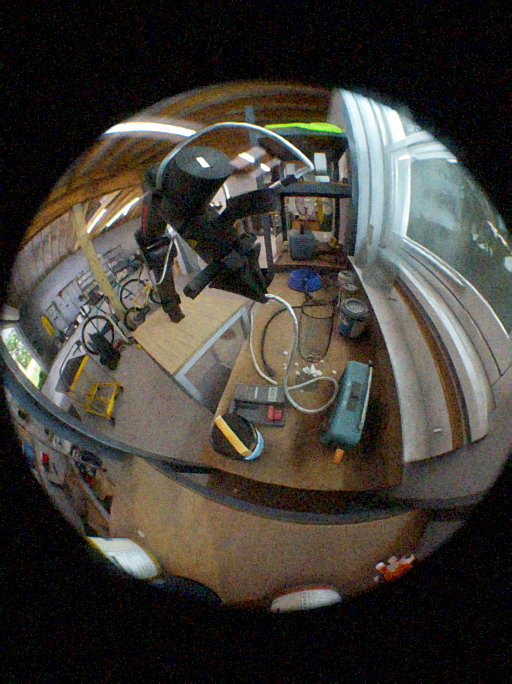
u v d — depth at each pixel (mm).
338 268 740
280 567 52
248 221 3753
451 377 149
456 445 81
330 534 80
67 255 2204
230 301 672
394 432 263
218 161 82
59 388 643
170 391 1332
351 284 487
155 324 645
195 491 133
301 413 338
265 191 101
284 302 224
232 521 103
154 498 111
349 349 438
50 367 2017
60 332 2687
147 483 124
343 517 108
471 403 79
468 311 130
